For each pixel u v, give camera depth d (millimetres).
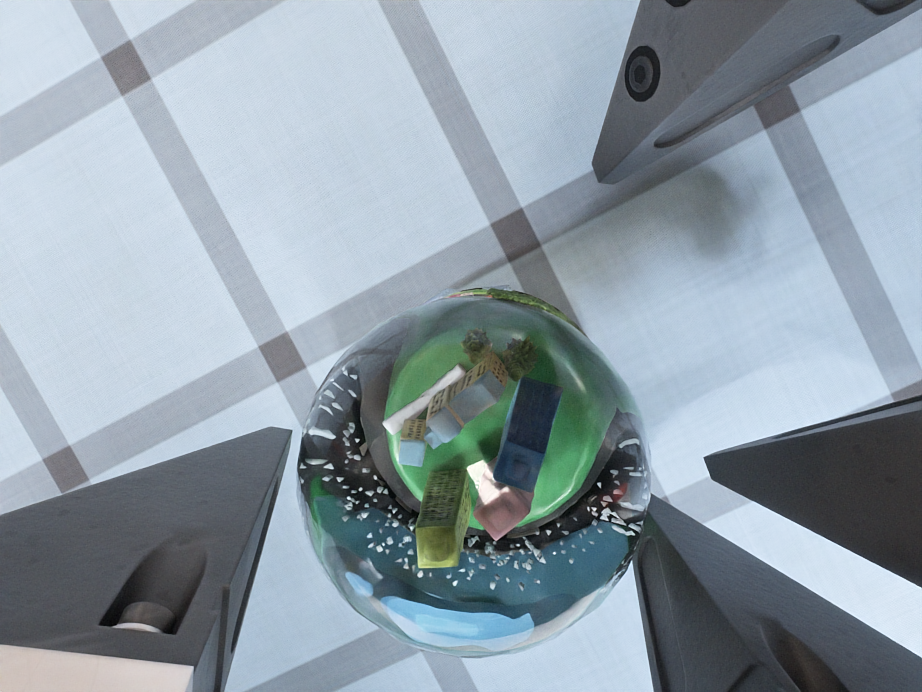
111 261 193
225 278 191
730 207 179
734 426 186
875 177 176
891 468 89
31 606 72
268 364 193
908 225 177
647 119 114
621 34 177
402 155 184
